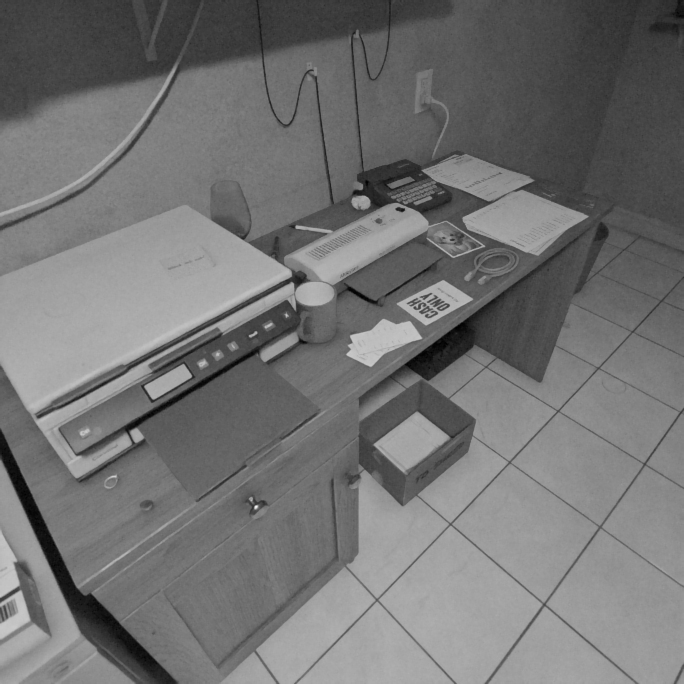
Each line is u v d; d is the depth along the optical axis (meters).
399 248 1.137
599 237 2.164
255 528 0.852
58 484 0.725
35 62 0.799
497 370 1.900
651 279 2.324
